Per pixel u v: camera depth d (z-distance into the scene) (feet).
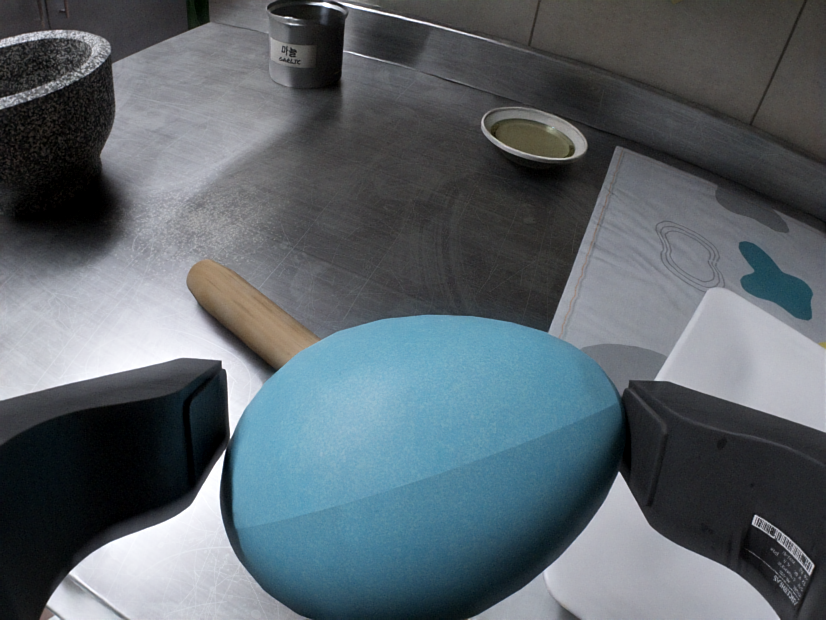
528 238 1.351
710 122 1.678
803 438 0.237
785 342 1.109
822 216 1.677
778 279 1.387
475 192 1.466
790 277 1.404
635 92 1.732
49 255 1.104
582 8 1.693
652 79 1.743
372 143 1.585
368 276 1.181
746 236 1.517
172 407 0.267
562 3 1.710
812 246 1.550
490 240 1.325
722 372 1.039
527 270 1.263
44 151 1.049
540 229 1.385
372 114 1.719
